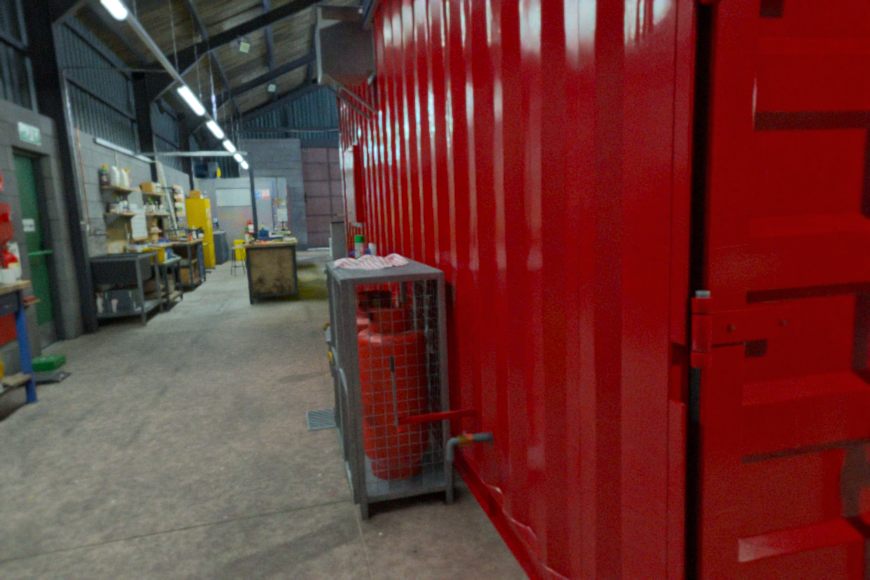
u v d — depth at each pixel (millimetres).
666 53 1020
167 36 10358
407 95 3067
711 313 1010
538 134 1548
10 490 2914
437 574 2087
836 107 1060
